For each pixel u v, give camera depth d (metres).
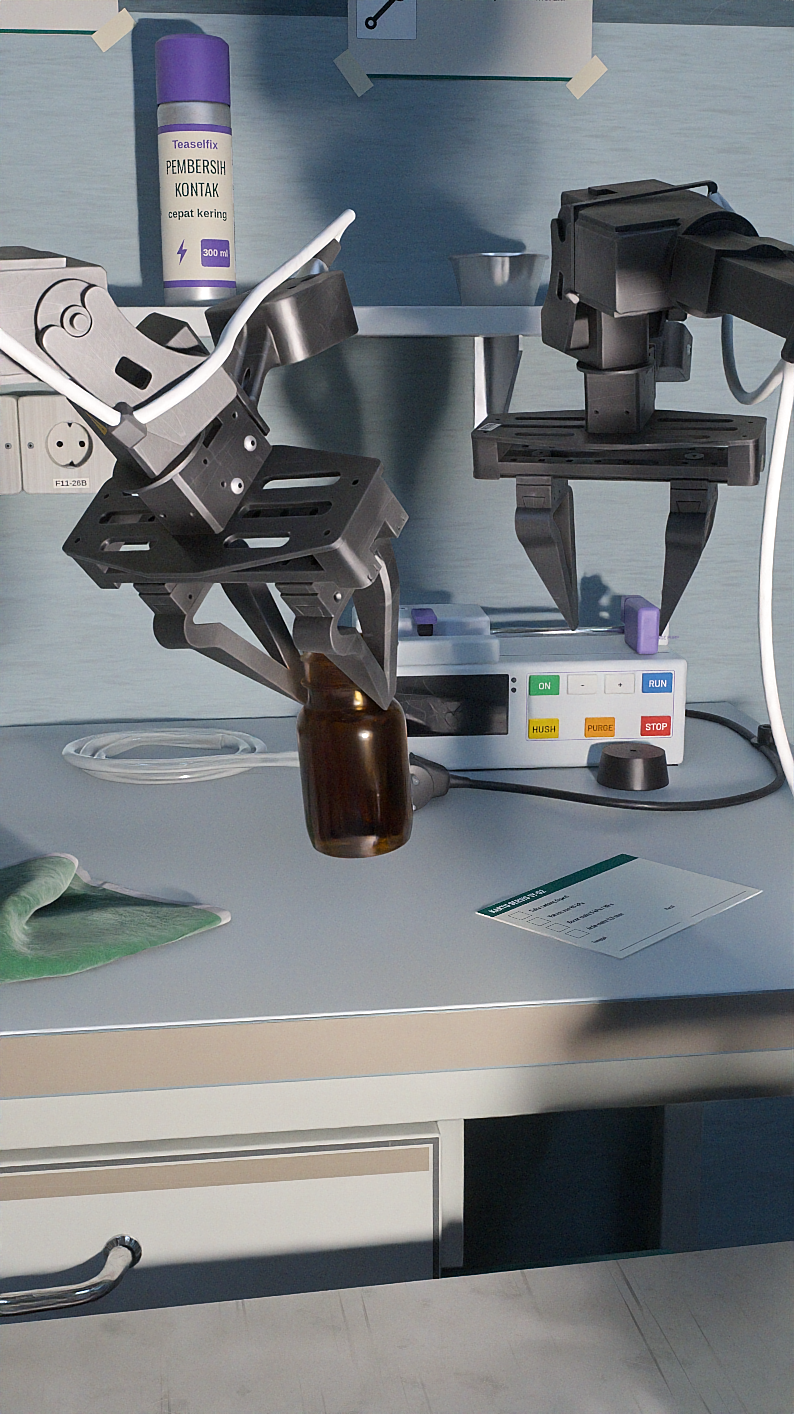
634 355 0.769
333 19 1.275
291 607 0.582
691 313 0.669
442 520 1.383
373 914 0.903
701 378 1.384
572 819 1.085
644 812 1.101
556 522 0.842
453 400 1.360
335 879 0.963
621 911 0.902
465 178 1.318
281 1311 0.710
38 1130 0.802
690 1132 1.470
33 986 0.802
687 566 0.798
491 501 1.385
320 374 1.340
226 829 1.066
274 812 1.105
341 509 0.545
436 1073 0.824
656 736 1.213
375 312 1.188
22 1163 0.798
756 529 1.423
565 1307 0.712
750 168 1.347
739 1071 0.848
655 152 1.333
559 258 0.752
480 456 0.807
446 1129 0.874
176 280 1.211
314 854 1.012
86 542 0.619
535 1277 0.735
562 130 1.319
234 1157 0.811
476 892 0.939
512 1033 0.780
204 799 1.138
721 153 1.341
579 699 1.201
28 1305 0.766
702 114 1.331
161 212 1.213
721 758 1.246
